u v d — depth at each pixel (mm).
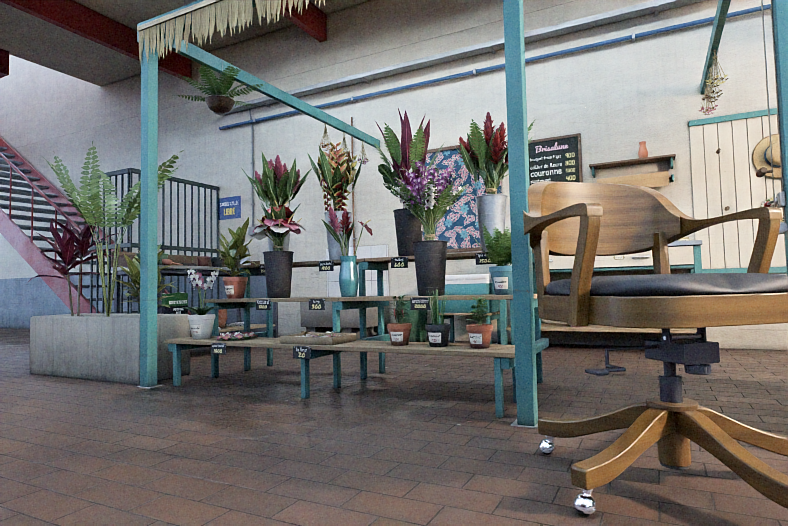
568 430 1630
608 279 1352
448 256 2950
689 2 4399
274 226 3216
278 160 3727
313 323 5513
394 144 3128
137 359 3199
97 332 3392
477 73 5322
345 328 5383
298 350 2666
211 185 6843
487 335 2335
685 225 1751
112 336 3319
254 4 2826
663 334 1405
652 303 1209
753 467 1183
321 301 2975
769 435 1409
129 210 3660
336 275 6036
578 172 4826
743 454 1231
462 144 2967
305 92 6207
